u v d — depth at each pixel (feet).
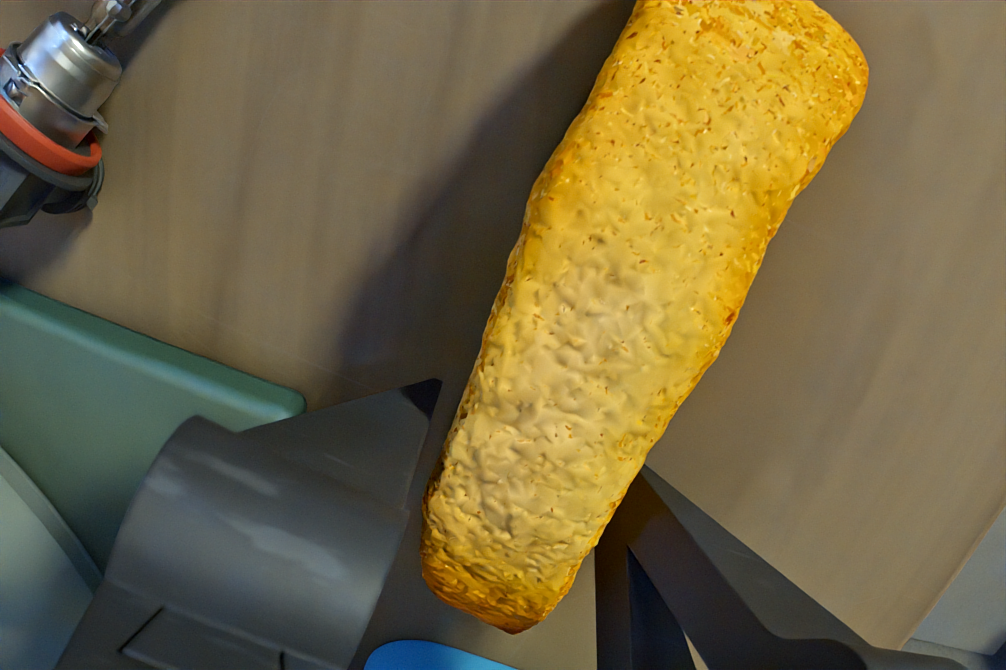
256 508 0.187
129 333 0.497
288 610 0.180
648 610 0.375
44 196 0.390
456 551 0.365
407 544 0.535
